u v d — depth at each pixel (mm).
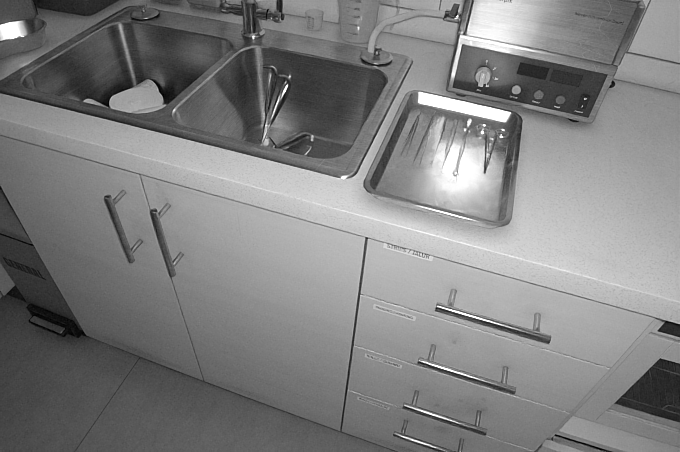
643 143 837
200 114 920
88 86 1067
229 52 998
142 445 1289
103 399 1374
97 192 885
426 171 746
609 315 668
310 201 687
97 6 1121
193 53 1094
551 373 798
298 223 756
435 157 773
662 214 703
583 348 731
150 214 876
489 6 778
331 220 698
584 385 790
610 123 878
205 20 1109
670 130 874
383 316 845
